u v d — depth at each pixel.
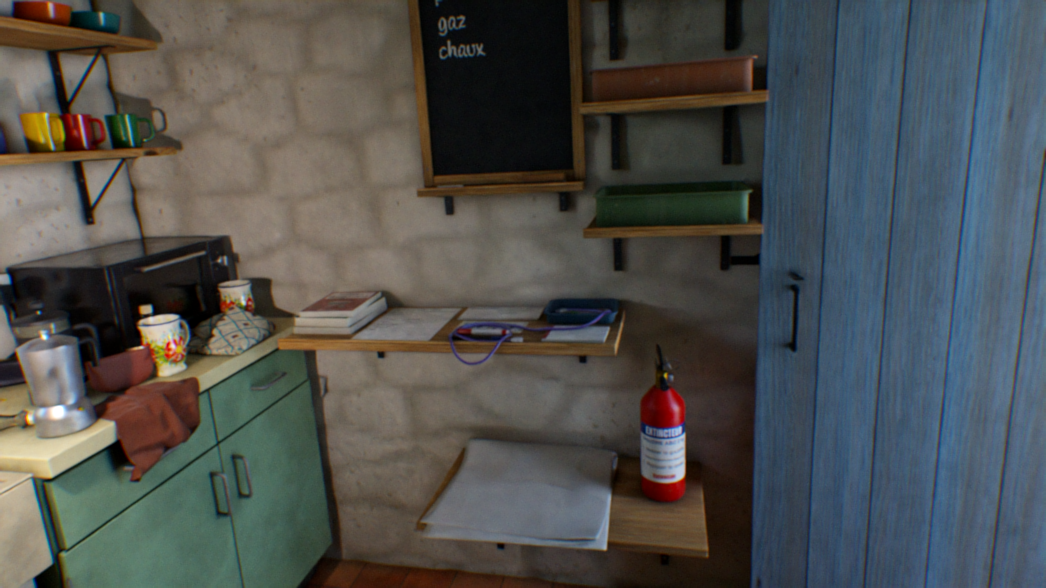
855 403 1.535
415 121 1.804
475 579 2.093
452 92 1.737
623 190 1.679
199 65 1.897
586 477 1.759
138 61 1.945
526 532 1.555
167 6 1.877
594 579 2.025
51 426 1.223
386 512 2.140
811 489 1.610
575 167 1.703
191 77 1.912
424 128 1.770
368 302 1.802
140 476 1.302
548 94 1.681
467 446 1.916
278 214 1.964
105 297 1.587
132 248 1.833
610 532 1.547
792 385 1.558
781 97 1.412
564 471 1.788
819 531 1.632
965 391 1.474
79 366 1.254
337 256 1.958
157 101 1.964
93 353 1.310
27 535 1.133
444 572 2.136
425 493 2.091
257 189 1.966
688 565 1.939
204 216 2.020
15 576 1.113
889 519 1.584
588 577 2.029
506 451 1.870
